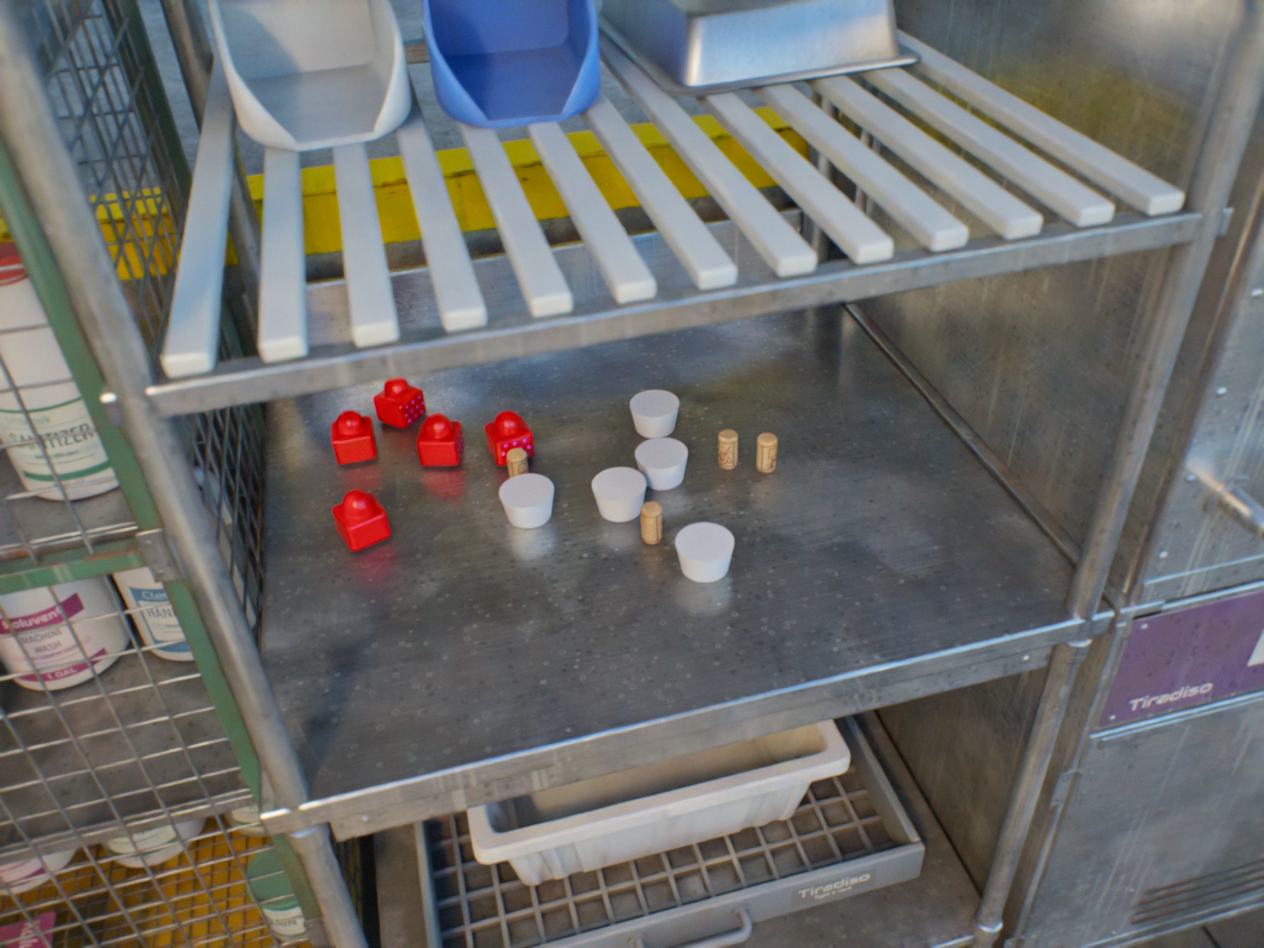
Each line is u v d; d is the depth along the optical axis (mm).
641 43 1079
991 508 1160
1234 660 1134
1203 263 797
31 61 533
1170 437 937
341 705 979
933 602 1051
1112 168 806
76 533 951
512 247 745
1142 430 889
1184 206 783
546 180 1438
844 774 1592
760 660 1000
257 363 662
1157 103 877
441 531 1169
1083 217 756
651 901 1447
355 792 903
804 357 1423
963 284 1229
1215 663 1128
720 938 1348
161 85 1187
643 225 1521
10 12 517
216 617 754
